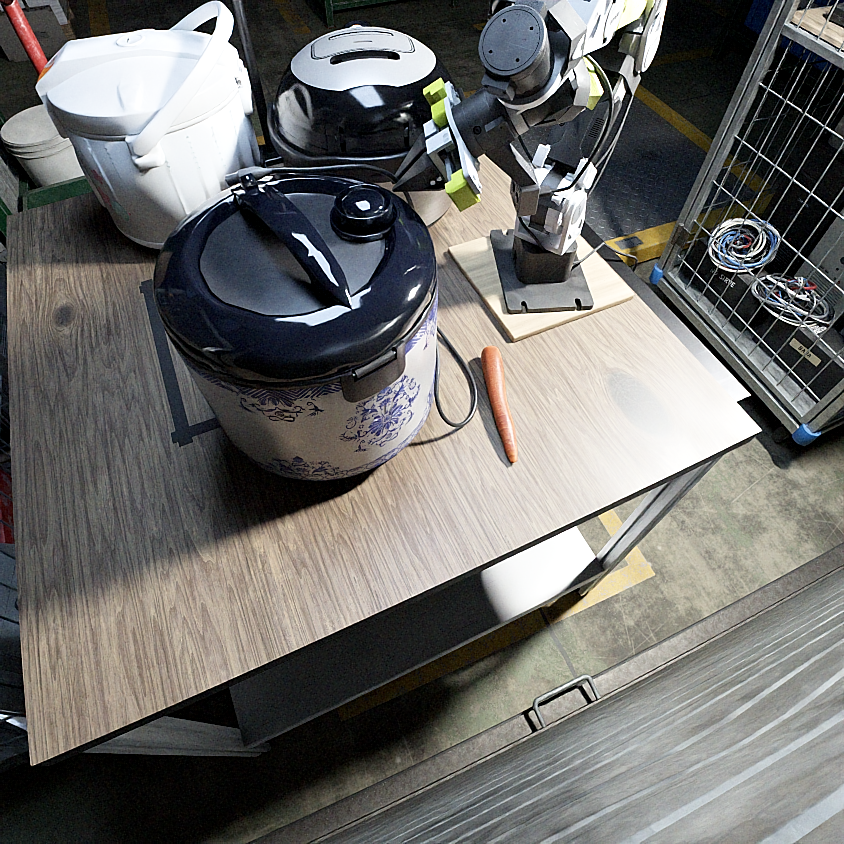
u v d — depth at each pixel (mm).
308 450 543
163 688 517
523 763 664
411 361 513
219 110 716
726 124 1318
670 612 1325
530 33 417
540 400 706
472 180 496
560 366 737
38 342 760
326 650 1063
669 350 753
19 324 779
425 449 665
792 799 156
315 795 1116
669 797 224
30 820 1078
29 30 1023
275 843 1054
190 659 532
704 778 227
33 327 776
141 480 640
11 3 973
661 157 2340
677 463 655
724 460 1560
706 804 194
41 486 635
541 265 767
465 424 675
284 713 1001
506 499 629
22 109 2682
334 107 682
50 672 523
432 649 1065
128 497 628
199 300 449
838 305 1524
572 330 773
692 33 3184
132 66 674
